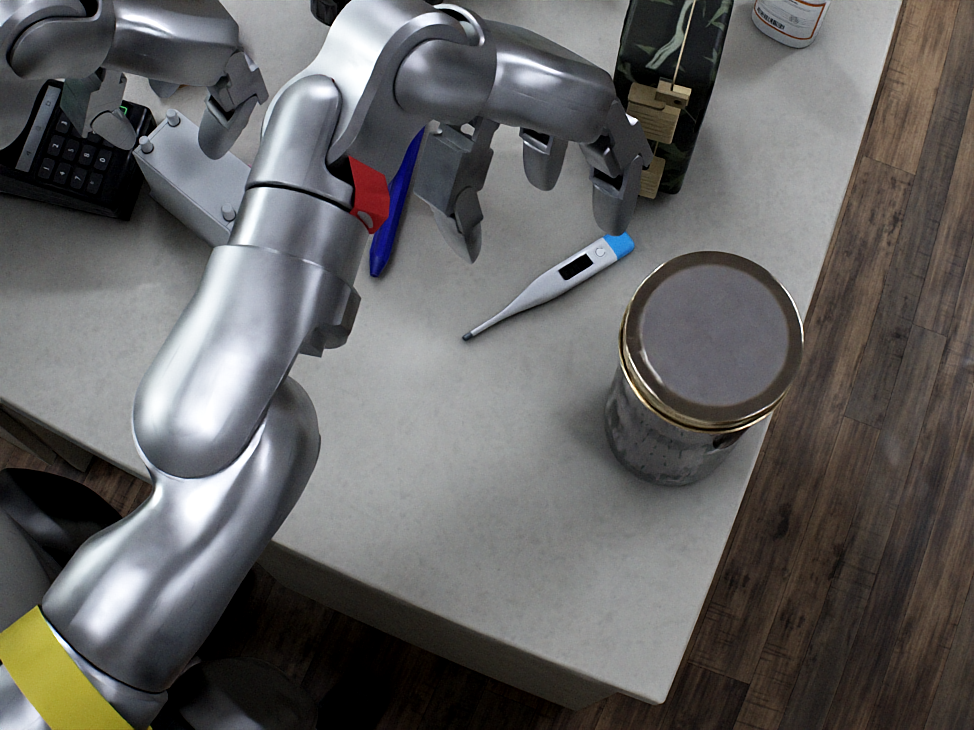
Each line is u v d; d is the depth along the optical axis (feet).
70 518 3.011
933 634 4.981
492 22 2.028
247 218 1.669
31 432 4.667
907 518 5.242
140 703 1.459
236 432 1.528
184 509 1.517
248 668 2.969
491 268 2.586
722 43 2.297
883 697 4.844
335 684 4.816
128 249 2.571
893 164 6.115
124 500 5.149
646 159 2.172
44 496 2.995
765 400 1.867
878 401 5.510
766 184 2.705
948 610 5.034
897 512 5.256
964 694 4.843
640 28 2.296
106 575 1.468
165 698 1.524
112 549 1.489
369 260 2.583
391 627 4.245
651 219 2.654
